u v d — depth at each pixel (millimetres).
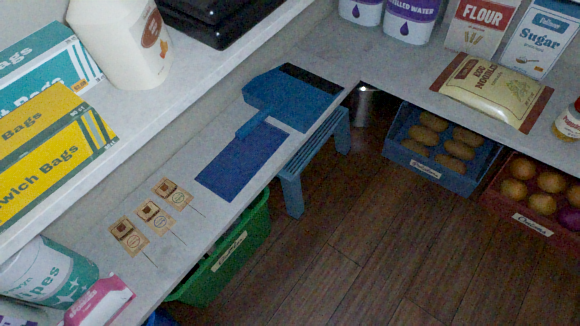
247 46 492
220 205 742
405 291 902
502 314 858
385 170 1111
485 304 873
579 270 904
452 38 927
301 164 893
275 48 954
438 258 944
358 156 1148
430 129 1123
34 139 332
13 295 526
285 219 1038
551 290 881
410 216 1018
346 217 1029
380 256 958
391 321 865
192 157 818
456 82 837
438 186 1067
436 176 1047
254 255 982
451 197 1044
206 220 724
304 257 970
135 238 705
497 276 909
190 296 770
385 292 904
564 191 1025
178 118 781
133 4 381
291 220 1035
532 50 835
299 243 993
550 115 820
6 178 323
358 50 994
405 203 1042
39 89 408
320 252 975
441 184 1061
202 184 769
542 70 850
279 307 900
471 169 1087
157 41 432
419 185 1073
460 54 925
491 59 939
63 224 668
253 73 928
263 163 790
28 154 328
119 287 620
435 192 1056
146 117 423
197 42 500
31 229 356
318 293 913
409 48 984
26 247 500
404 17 922
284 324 876
